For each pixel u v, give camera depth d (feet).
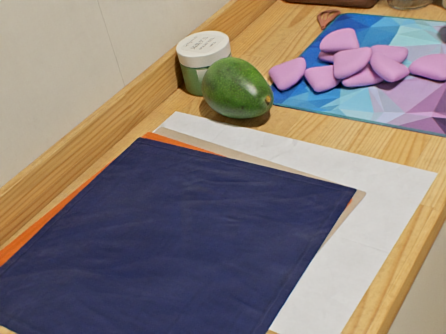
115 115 2.456
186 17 2.755
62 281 1.933
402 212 1.907
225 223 1.998
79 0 2.228
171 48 2.704
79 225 2.125
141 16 2.514
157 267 1.901
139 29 2.522
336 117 2.363
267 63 2.781
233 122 2.465
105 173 2.332
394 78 2.371
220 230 1.977
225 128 2.438
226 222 2.001
